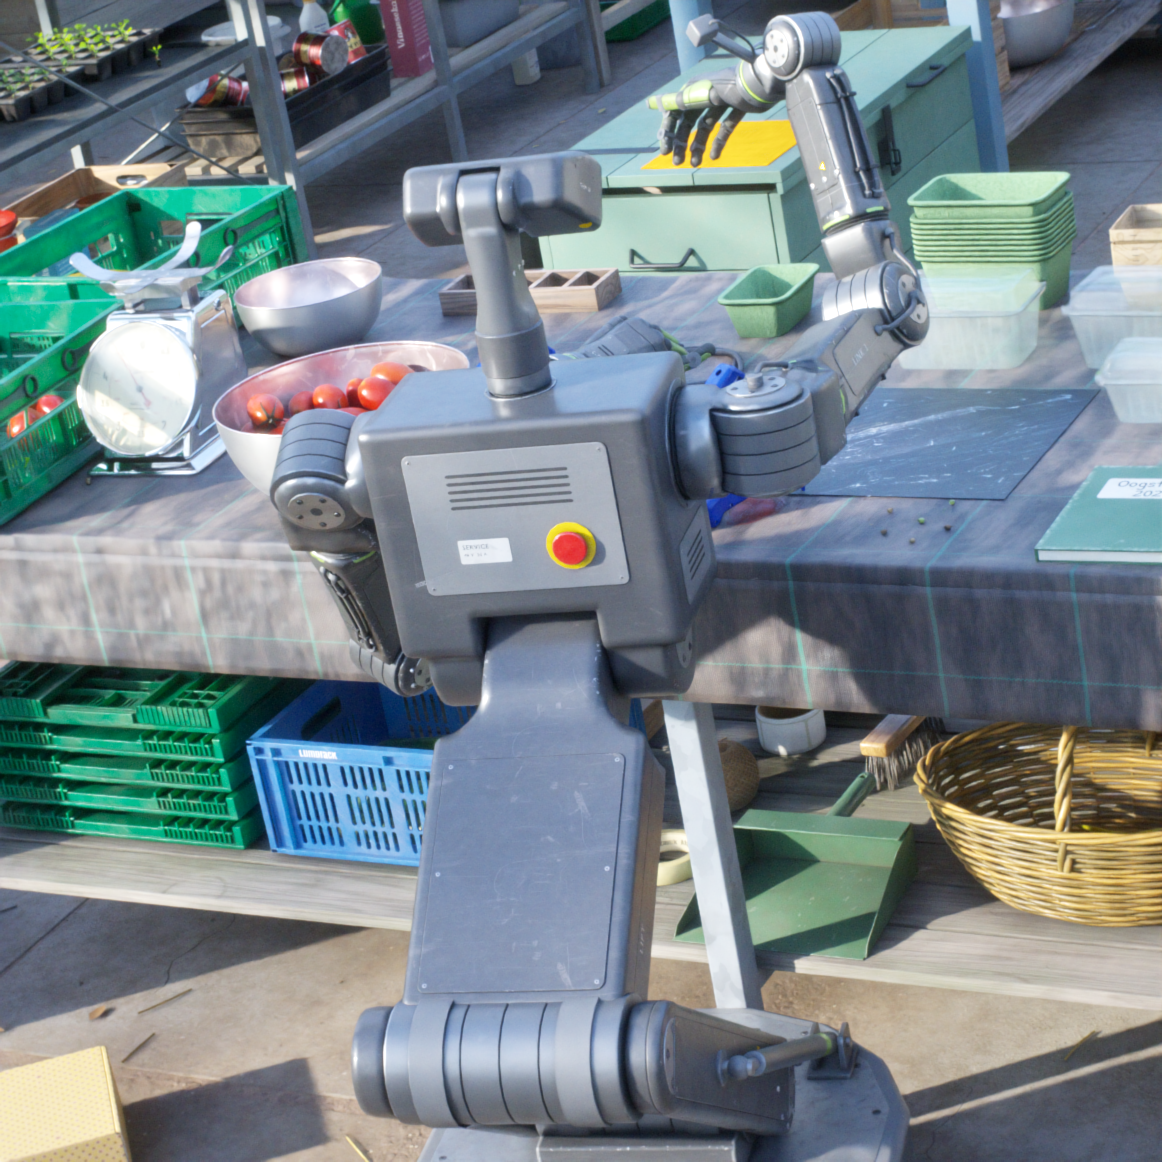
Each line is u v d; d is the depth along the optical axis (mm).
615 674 2924
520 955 2779
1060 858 3372
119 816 4077
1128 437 3333
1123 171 6957
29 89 6763
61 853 4070
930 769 3575
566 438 2821
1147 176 6896
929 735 3913
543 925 2787
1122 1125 3513
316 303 4020
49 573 3660
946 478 3310
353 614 3143
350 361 3705
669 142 3359
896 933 3502
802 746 3961
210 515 3606
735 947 3462
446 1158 3229
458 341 4058
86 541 3609
